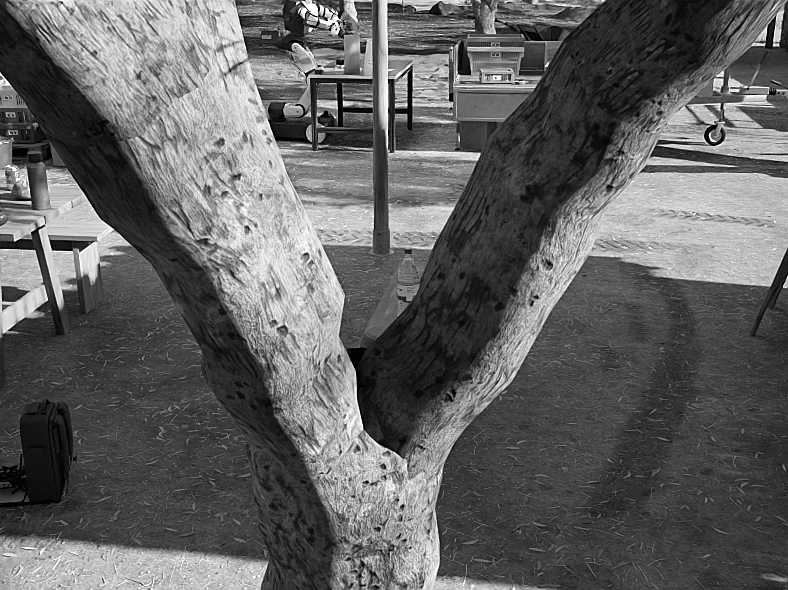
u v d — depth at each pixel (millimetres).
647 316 5155
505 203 1449
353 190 7785
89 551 3181
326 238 6527
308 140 9756
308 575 1799
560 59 1386
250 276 1280
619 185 1392
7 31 938
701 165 8607
